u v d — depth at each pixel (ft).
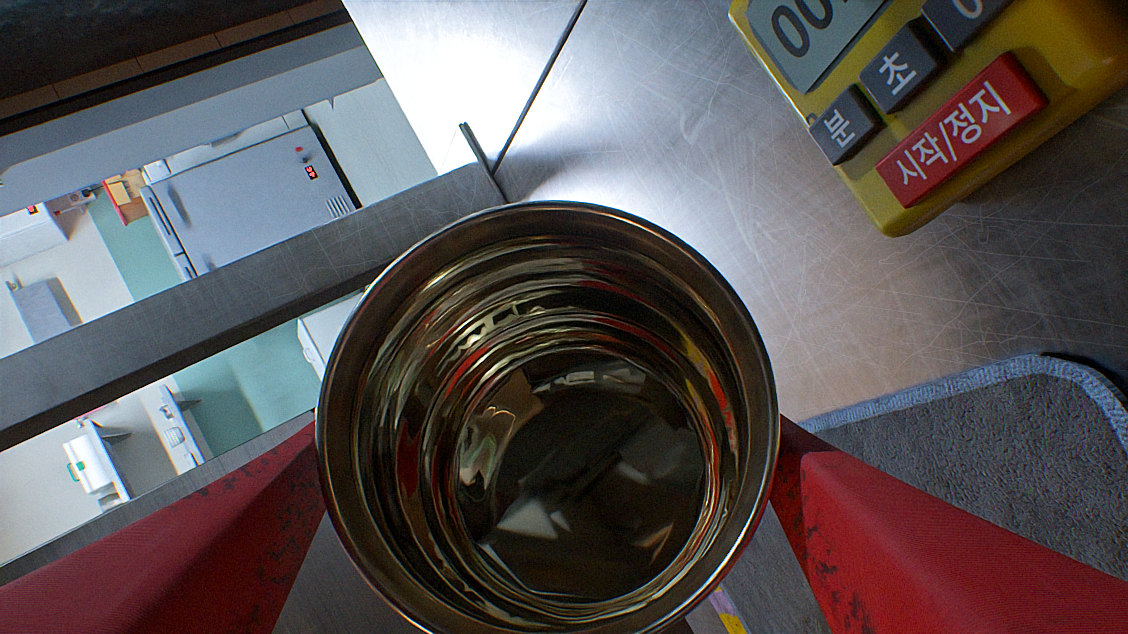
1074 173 0.554
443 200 1.400
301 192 13.817
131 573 0.267
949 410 0.725
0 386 1.151
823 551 0.348
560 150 1.146
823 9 0.591
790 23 0.622
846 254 0.767
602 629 0.379
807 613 1.079
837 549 0.331
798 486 0.381
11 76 6.519
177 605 0.260
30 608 0.245
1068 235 0.577
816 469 0.364
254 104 8.831
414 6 1.352
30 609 0.244
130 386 1.243
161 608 0.253
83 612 0.242
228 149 14.092
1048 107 0.488
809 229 0.794
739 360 0.412
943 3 0.506
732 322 0.409
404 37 1.447
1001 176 0.600
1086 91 0.468
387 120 10.998
